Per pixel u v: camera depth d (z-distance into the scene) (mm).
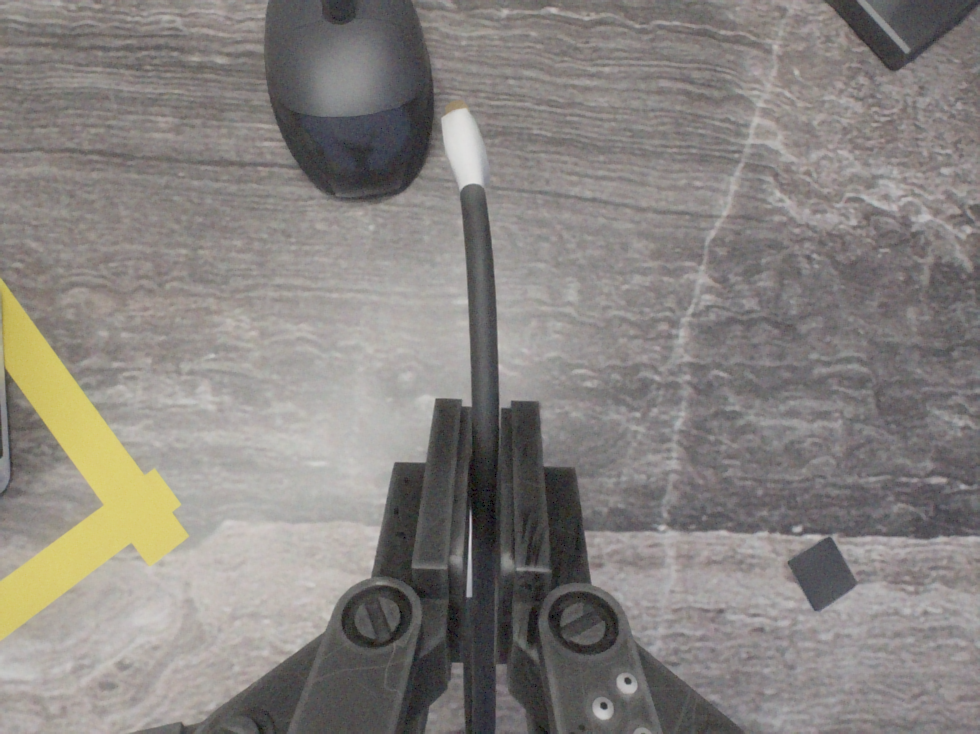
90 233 214
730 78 252
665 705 75
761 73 254
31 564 192
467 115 123
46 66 223
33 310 207
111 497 198
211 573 198
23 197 214
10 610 189
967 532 226
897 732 210
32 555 193
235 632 195
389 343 217
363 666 73
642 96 246
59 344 206
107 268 212
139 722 188
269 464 206
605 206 236
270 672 77
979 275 247
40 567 193
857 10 256
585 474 216
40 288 208
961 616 220
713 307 232
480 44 243
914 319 240
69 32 227
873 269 243
